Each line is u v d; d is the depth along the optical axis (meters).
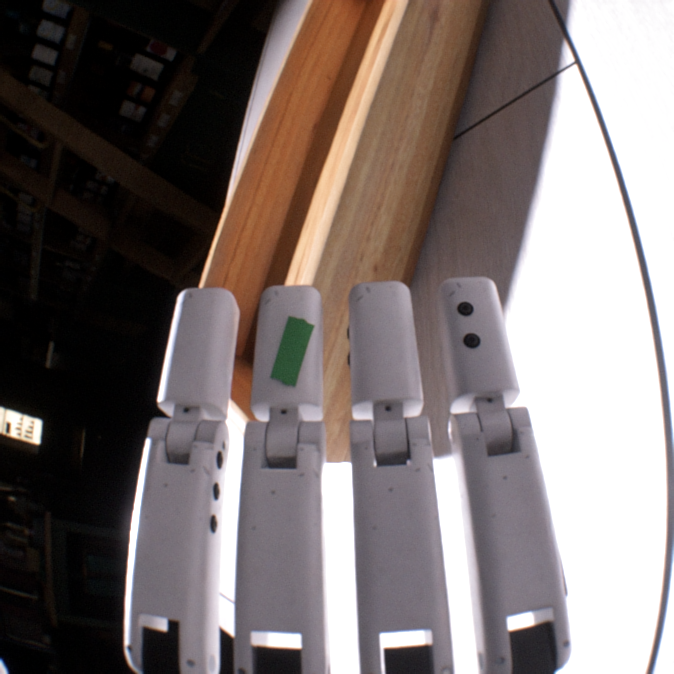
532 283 0.160
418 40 0.197
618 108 0.149
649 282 0.124
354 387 0.088
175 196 1.146
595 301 0.137
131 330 3.583
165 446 0.079
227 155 1.578
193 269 2.412
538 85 0.185
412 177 0.202
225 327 0.097
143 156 1.531
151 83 1.485
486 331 0.094
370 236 0.192
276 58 0.535
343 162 0.189
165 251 2.322
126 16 1.125
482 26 0.221
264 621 0.054
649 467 0.104
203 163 1.608
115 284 2.621
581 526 0.113
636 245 0.131
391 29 0.195
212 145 1.529
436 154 0.209
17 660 3.458
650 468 0.103
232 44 1.365
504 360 0.089
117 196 1.809
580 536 0.111
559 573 0.059
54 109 0.979
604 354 0.129
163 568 0.059
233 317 0.102
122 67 1.344
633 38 0.149
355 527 0.068
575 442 0.126
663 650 0.069
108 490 4.084
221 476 0.079
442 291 0.102
